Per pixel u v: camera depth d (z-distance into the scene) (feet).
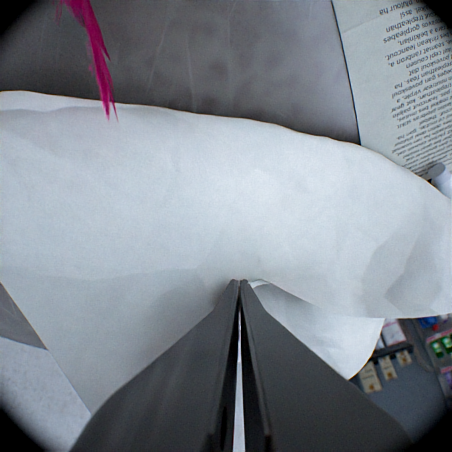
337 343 0.355
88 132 0.219
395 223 0.343
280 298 0.362
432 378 8.461
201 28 0.248
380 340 8.464
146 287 0.284
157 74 0.277
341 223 0.361
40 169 0.204
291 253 0.375
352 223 0.360
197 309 0.332
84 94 0.281
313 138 0.315
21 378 1.235
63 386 1.418
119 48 0.251
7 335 0.802
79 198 0.221
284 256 0.376
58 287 0.237
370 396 9.375
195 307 0.330
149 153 0.238
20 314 0.681
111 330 0.277
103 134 0.223
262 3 0.235
